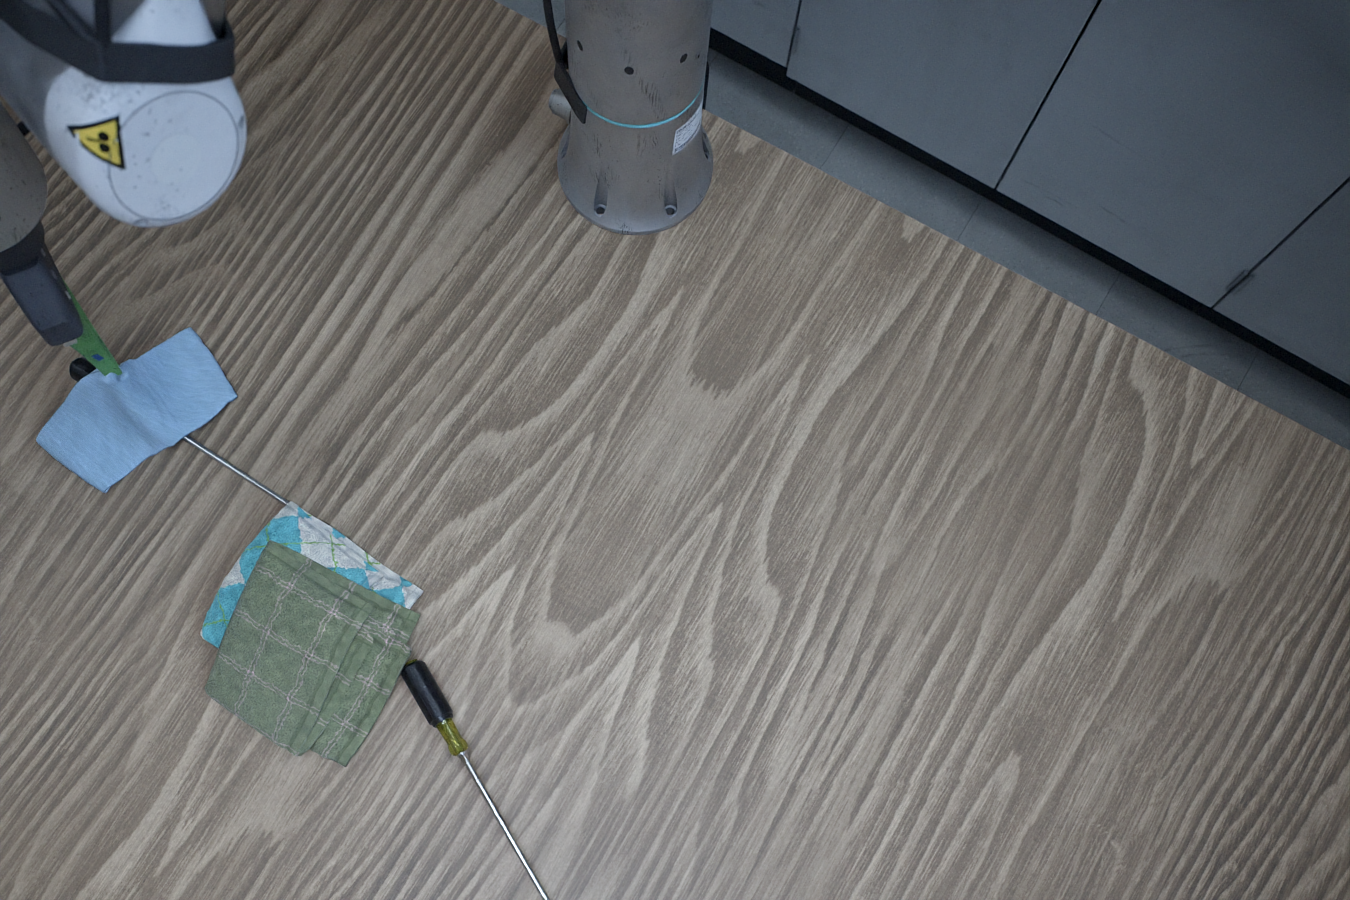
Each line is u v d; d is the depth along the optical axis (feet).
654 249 3.050
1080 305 5.826
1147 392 2.994
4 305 3.006
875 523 2.924
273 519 2.785
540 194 3.075
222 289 3.019
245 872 2.757
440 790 2.796
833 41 5.269
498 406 2.969
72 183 3.069
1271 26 4.022
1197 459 2.963
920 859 2.778
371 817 2.783
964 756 2.822
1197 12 4.136
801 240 3.059
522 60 3.146
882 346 3.008
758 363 2.996
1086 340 3.017
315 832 2.775
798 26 5.306
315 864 2.762
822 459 2.952
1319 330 5.195
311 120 3.108
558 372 2.986
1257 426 2.981
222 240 3.043
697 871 2.768
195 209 1.729
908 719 2.837
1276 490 2.950
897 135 5.595
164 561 2.889
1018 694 2.851
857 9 5.019
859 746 2.824
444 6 3.173
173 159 1.608
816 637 2.871
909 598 2.890
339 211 3.061
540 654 2.856
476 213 3.064
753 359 2.998
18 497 2.914
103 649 2.848
